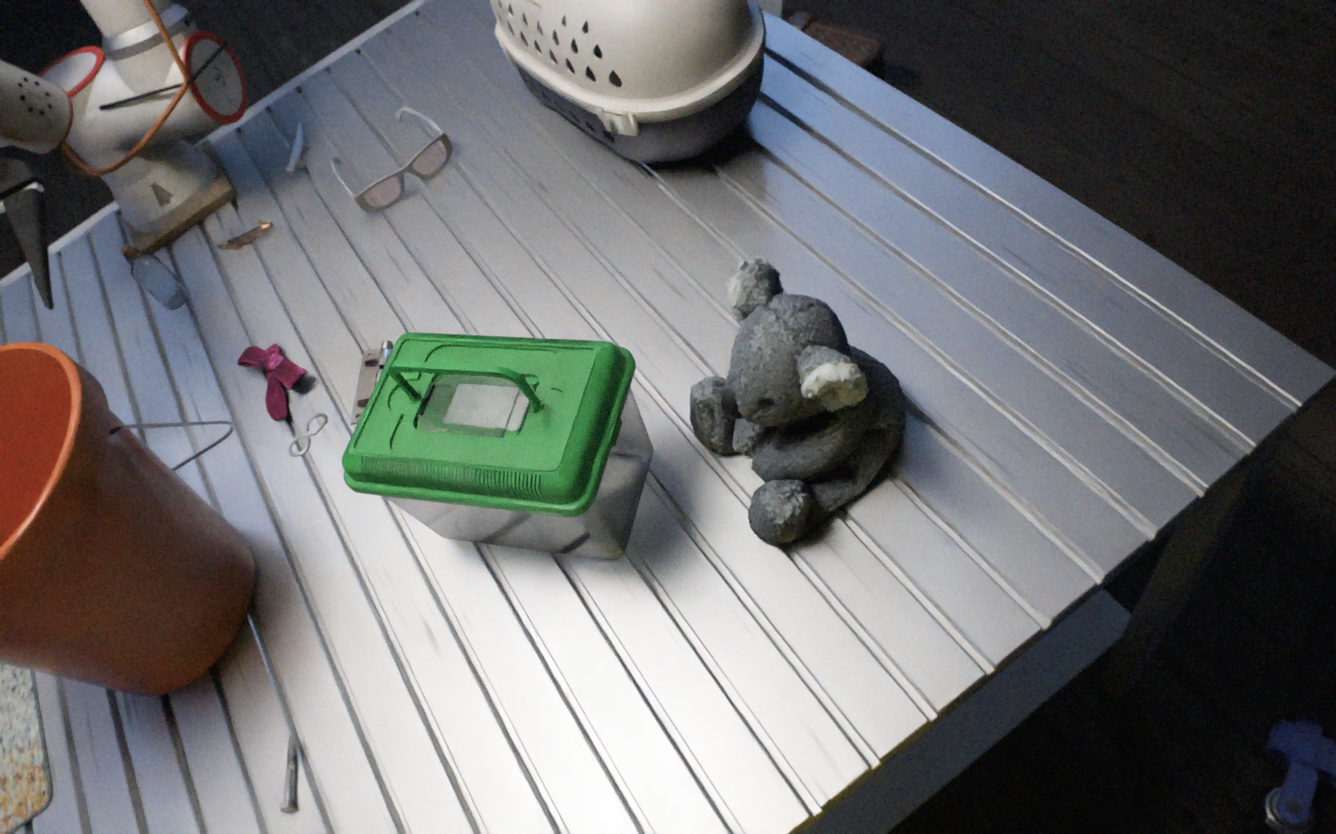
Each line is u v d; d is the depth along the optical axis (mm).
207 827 759
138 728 830
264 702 808
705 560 764
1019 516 711
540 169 1100
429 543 851
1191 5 2222
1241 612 1463
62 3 4284
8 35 4234
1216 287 1789
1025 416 754
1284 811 1183
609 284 967
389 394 736
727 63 911
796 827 637
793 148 999
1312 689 1269
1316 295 1719
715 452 808
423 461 687
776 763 674
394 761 745
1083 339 777
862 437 735
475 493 686
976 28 2382
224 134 1353
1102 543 682
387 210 1159
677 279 944
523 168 1110
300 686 807
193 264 1195
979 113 2215
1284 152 1914
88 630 703
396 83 1291
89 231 1332
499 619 788
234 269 1163
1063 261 825
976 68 2299
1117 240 821
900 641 685
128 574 712
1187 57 2133
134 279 1217
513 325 973
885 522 738
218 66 1109
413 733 754
